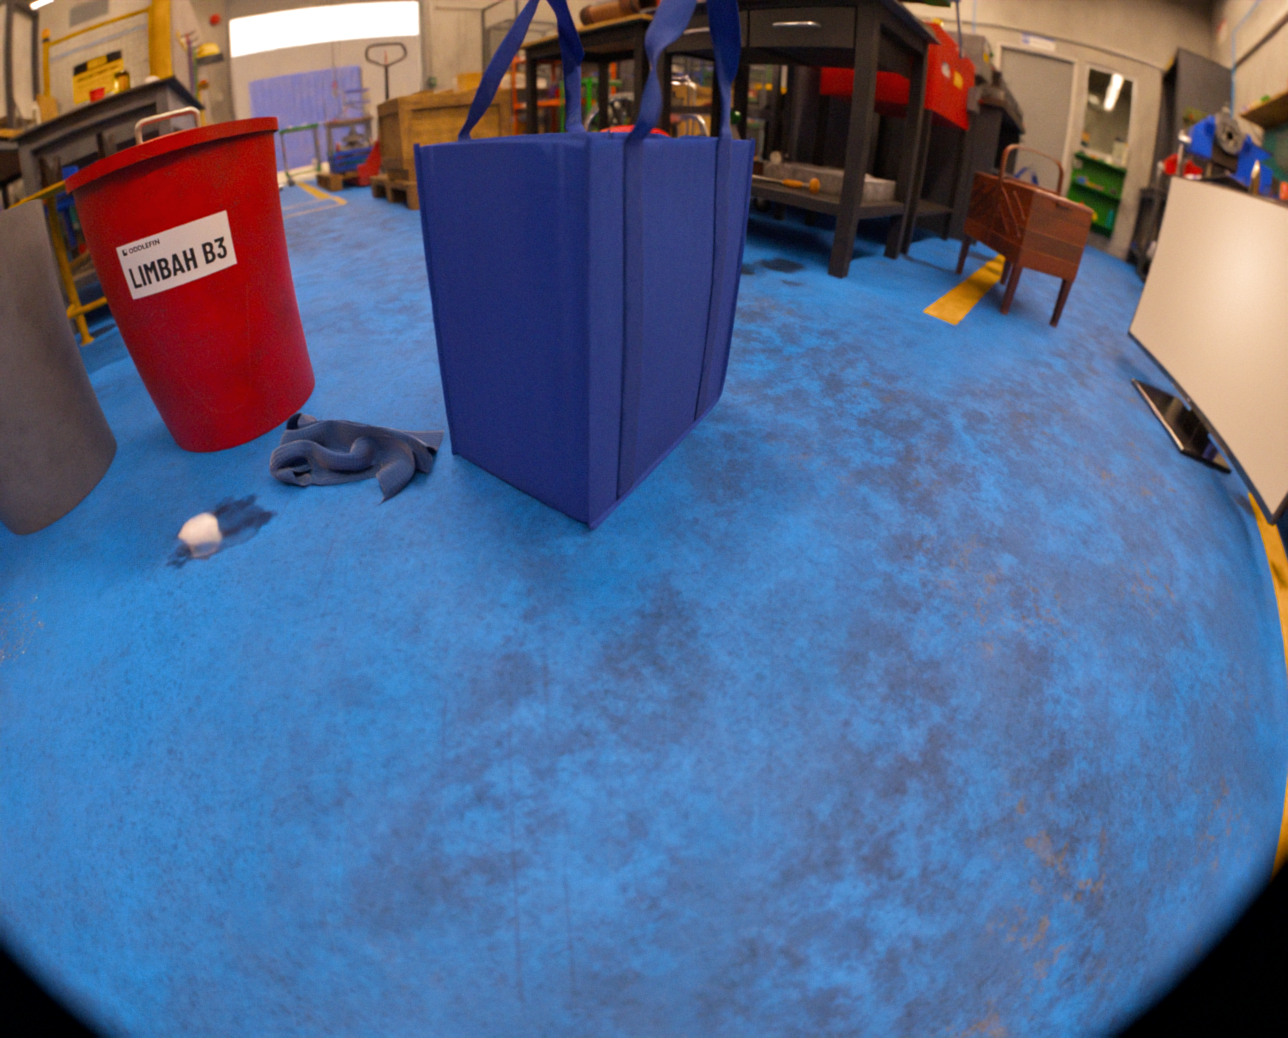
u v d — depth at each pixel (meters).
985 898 0.141
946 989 0.085
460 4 5.230
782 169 1.496
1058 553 0.419
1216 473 0.471
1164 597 0.311
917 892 0.168
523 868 0.219
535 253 0.372
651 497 0.550
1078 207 0.895
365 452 0.561
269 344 0.604
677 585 0.443
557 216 0.347
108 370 0.821
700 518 0.520
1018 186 1.017
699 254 0.515
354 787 0.254
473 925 0.177
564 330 0.397
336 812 0.233
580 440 0.444
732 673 0.359
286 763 0.257
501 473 0.563
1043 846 0.156
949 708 0.297
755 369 0.814
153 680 0.279
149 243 0.406
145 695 0.262
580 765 0.292
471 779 0.276
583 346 0.391
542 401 0.452
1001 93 1.931
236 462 0.572
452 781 0.273
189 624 0.345
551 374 0.429
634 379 0.471
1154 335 0.787
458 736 0.306
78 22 2.100
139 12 1.535
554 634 0.395
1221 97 1.140
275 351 0.619
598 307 0.383
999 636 0.347
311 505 0.515
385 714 0.314
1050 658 0.308
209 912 0.121
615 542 0.491
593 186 0.325
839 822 0.235
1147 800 0.131
